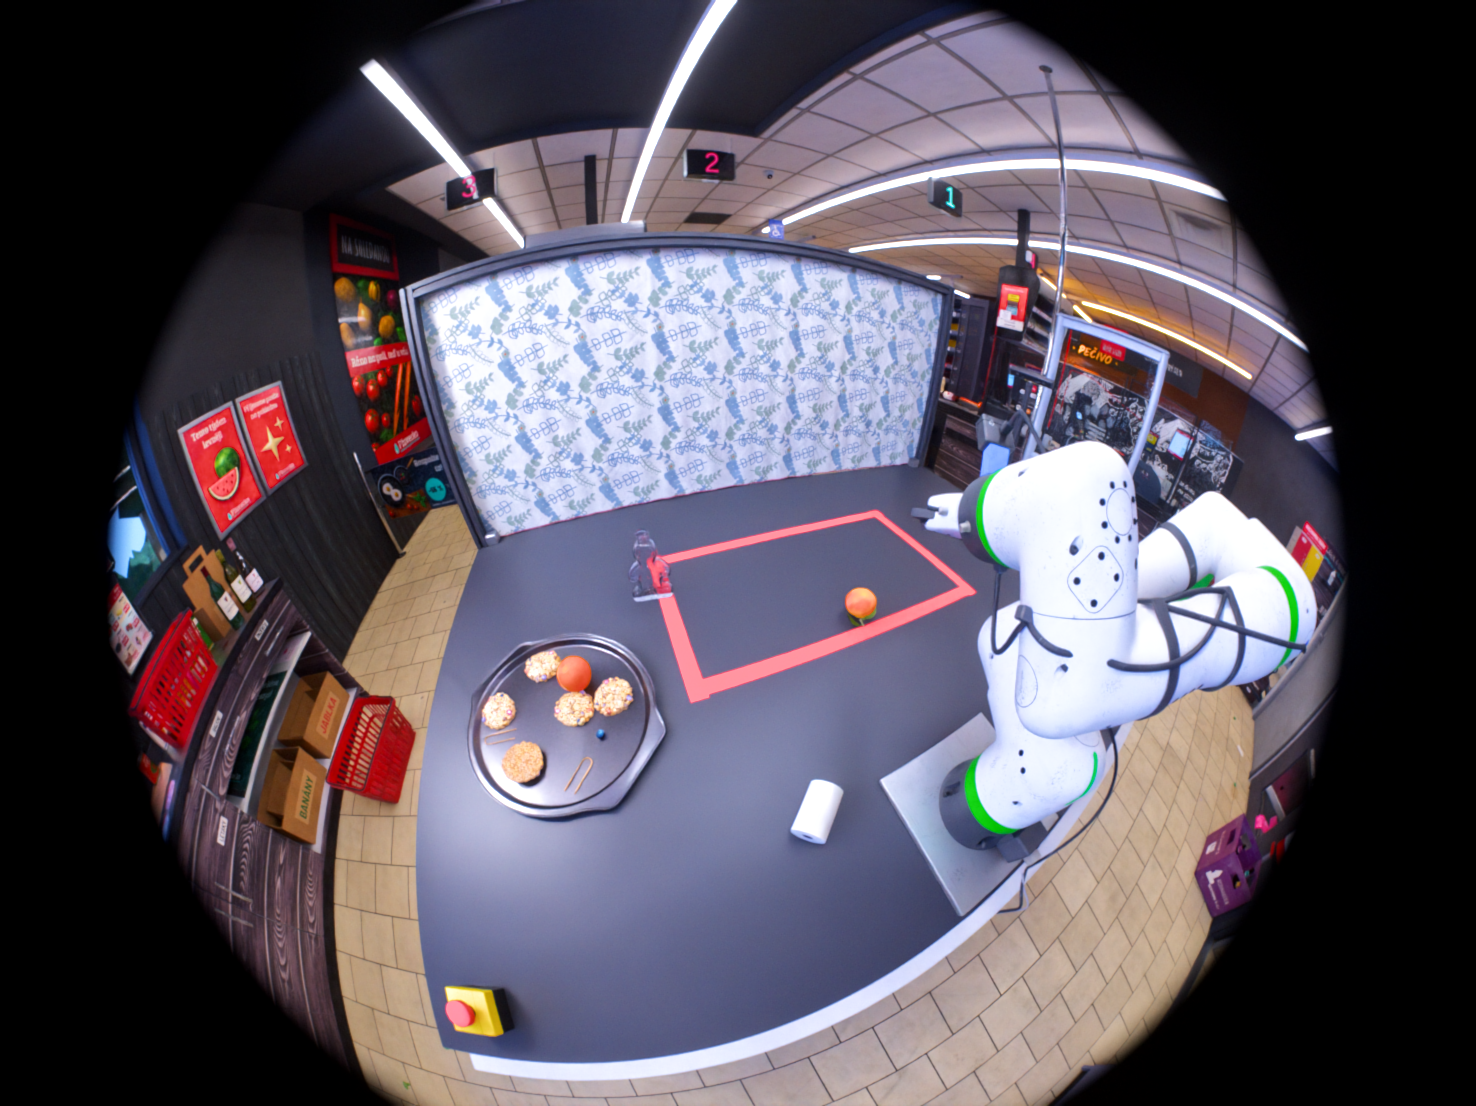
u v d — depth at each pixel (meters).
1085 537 0.152
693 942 0.296
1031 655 0.201
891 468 1.423
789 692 0.605
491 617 0.748
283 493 0.939
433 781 0.424
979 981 0.429
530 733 0.528
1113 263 1.224
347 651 1.427
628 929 0.304
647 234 0.626
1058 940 0.418
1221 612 0.097
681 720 0.565
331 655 0.999
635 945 0.287
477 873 0.325
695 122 1.184
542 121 0.828
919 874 0.341
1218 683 0.097
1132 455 0.719
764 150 1.573
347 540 1.582
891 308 0.986
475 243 2.491
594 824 0.419
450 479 0.818
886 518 1.077
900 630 0.708
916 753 0.493
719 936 0.303
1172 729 0.831
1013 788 0.276
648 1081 0.280
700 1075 0.314
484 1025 0.120
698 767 0.500
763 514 1.090
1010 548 0.235
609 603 0.788
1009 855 0.298
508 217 2.034
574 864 0.368
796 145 1.447
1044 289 1.503
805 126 1.153
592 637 0.689
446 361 0.657
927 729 0.525
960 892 0.297
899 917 0.298
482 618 0.744
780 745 0.527
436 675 1.399
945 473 2.758
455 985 0.169
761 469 1.243
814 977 0.249
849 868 0.366
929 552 0.930
